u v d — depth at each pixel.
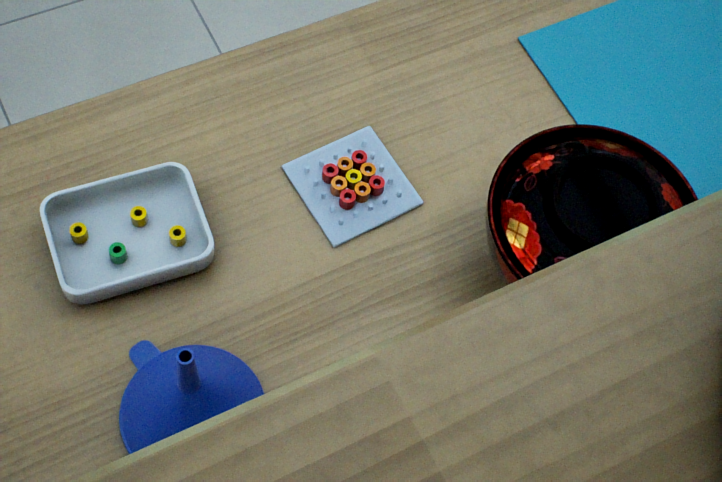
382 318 0.625
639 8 0.760
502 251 0.572
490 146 0.692
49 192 0.644
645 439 0.170
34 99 1.551
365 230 0.650
